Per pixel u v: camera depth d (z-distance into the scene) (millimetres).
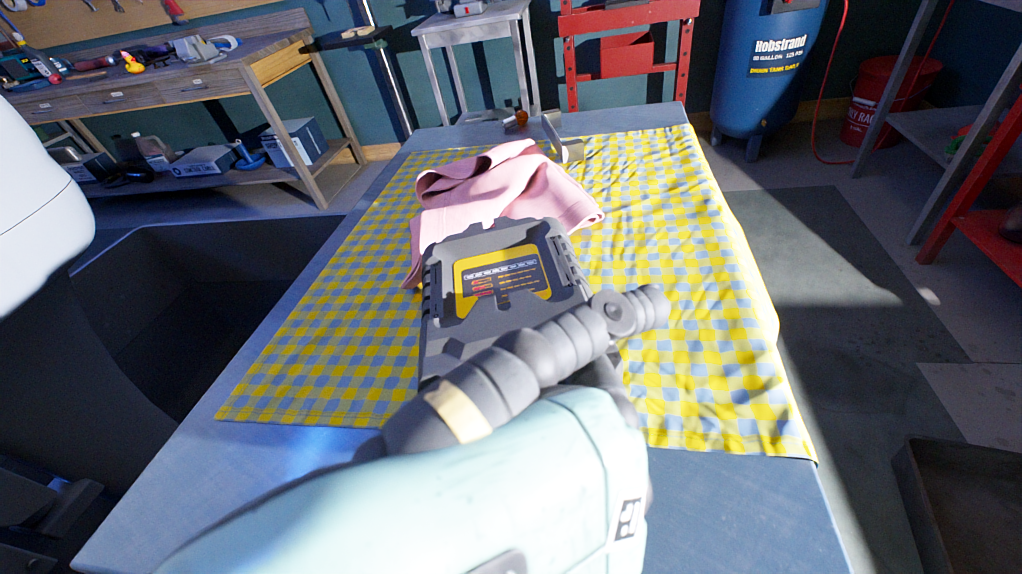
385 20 2434
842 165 2067
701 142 2482
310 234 965
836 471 1069
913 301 1410
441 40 2070
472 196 477
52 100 2378
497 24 1983
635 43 2189
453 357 220
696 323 317
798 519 215
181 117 3107
